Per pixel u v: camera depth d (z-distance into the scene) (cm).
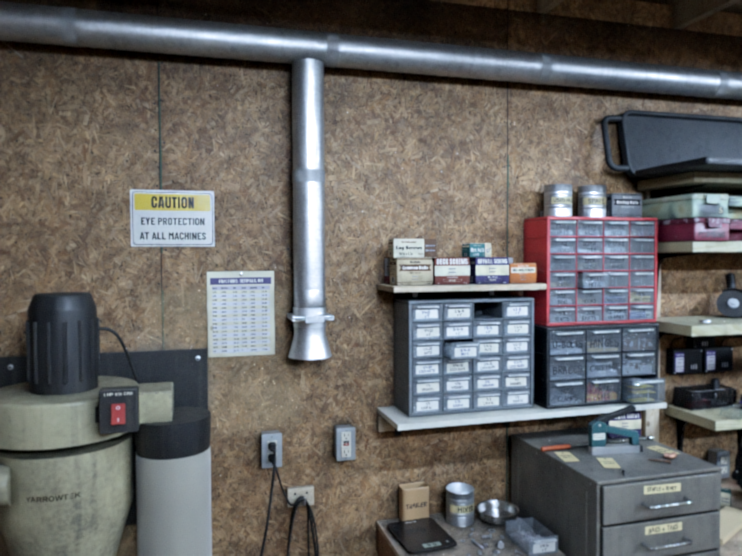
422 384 203.1
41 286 186.1
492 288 204.8
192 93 196.1
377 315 215.2
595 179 237.2
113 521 162.5
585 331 215.6
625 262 225.3
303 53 193.8
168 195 195.0
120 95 190.4
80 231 188.6
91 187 189.0
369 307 214.3
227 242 200.6
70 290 188.4
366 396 215.1
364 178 212.4
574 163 234.5
